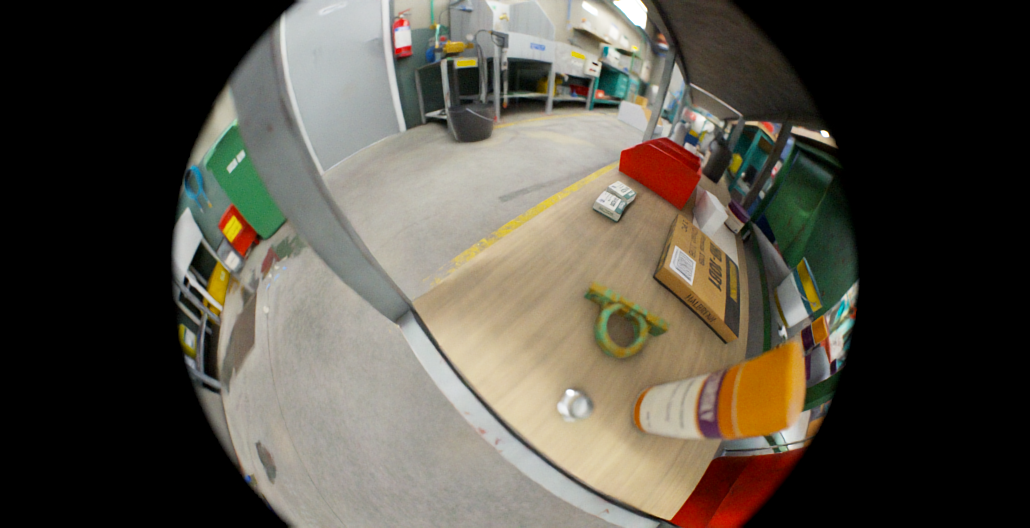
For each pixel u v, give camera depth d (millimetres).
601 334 217
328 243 125
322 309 442
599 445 156
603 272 297
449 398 204
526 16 878
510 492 234
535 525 171
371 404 320
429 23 691
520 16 901
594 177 888
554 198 757
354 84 764
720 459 129
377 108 1087
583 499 120
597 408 185
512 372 212
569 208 383
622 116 2016
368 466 216
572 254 315
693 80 607
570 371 213
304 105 540
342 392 318
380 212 702
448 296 266
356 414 294
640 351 223
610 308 232
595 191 429
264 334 325
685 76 562
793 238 199
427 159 975
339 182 918
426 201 734
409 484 215
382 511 135
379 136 1294
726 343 207
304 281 492
